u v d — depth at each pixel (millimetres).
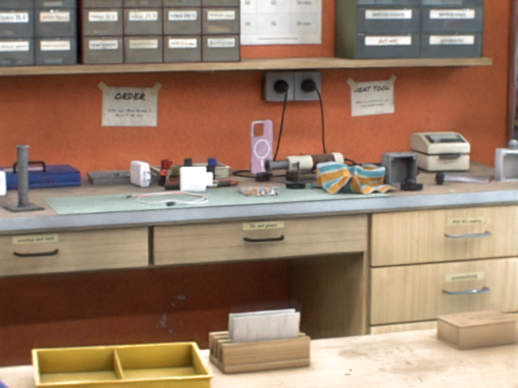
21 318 3710
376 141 3980
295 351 2006
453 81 4033
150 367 1988
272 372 1983
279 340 1995
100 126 3698
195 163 3806
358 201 3328
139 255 3183
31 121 3633
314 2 3840
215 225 3234
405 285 3424
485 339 2120
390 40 3761
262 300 3940
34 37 3433
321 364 2024
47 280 3717
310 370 1993
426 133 3842
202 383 1833
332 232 3338
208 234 3231
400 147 4009
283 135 3880
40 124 3642
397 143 4004
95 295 3770
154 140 3755
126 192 3407
